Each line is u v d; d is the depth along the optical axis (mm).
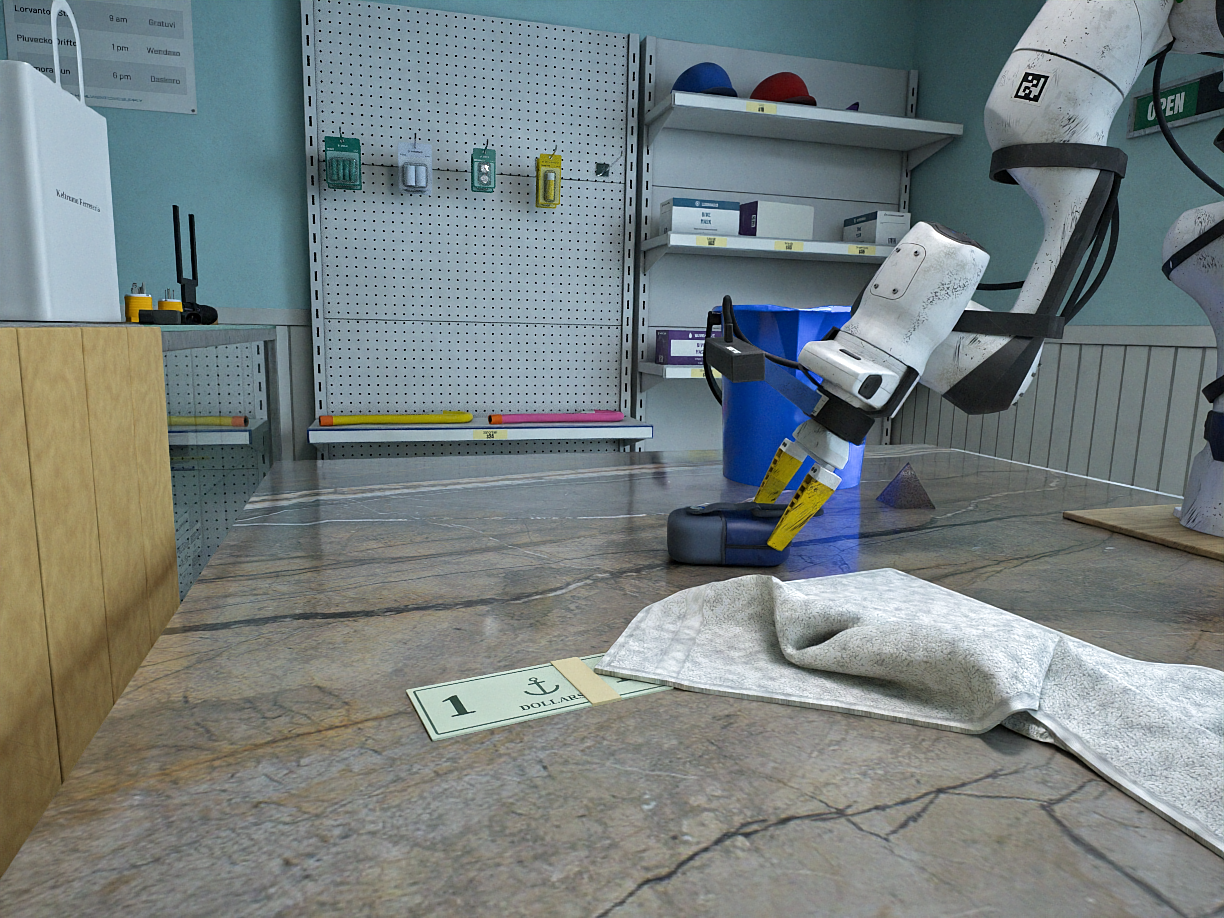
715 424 2504
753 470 1172
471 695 483
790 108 2137
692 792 389
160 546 868
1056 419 2019
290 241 2139
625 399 2401
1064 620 639
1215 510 899
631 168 2292
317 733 436
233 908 304
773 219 2247
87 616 661
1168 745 412
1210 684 485
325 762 408
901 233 2313
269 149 2090
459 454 2303
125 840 342
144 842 341
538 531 884
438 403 2263
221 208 2082
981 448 2282
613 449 2427
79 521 649
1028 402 2107
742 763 416
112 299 1149
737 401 1178
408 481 1151
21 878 317
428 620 609
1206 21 679
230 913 301
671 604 624
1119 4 666
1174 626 630
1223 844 349
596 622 613
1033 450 2094
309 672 513
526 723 453
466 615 621
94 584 678
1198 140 1641
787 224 2270
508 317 2277
